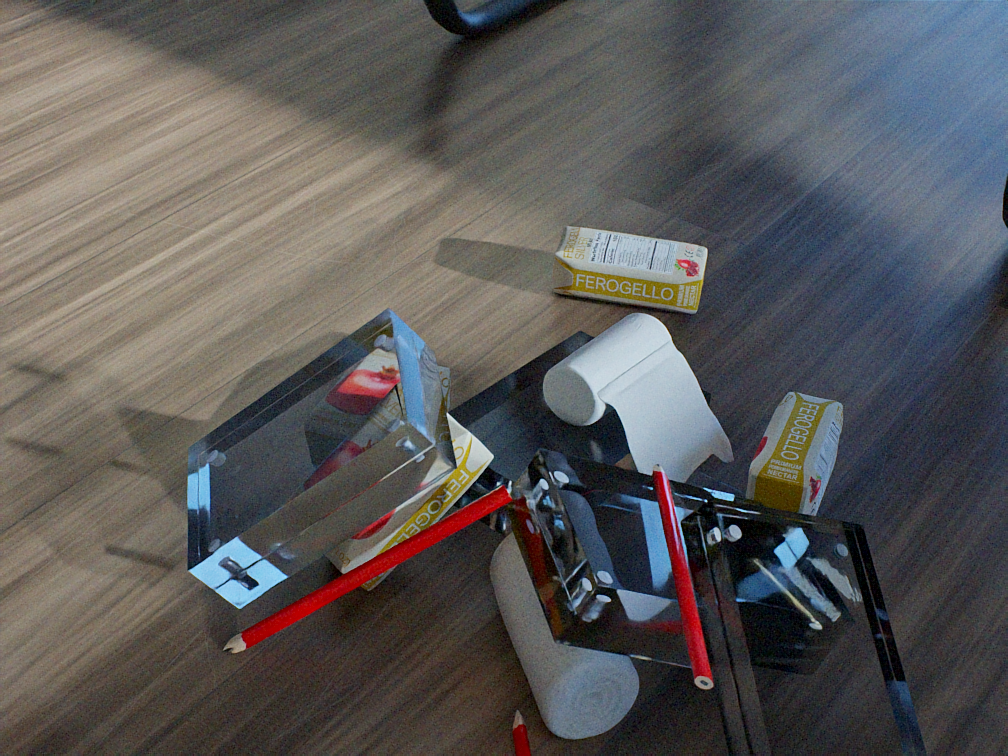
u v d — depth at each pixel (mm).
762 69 1414
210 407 994
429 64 1396
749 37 1467
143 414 986
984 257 1173
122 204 1186
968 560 908
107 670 816
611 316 1092
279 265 1128
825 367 1054
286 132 1286
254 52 1401
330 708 802
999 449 991
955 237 1195
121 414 985
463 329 1073
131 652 827
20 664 817
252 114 1308
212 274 1115
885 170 1274
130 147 1256
